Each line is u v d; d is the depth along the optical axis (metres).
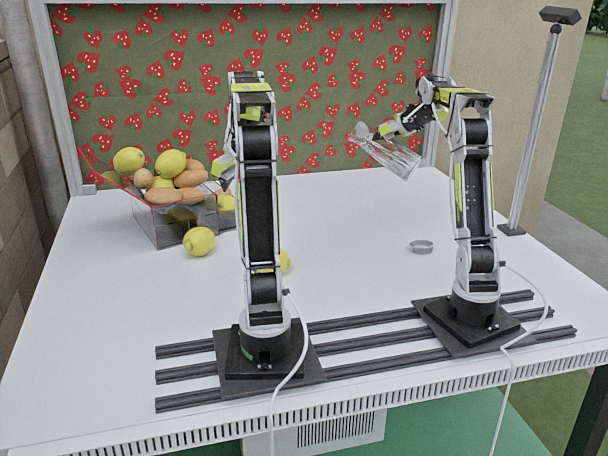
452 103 1.052
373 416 1.432
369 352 1.003
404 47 1.763
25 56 1.609
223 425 0.854
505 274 1.270
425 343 1.030
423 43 1.774
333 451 1.456
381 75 1.788
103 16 1.487
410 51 1.775
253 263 0.915
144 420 0.844
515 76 2.199
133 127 1.650
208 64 1.622
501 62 2.152
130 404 0.875
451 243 1.412
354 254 1.349
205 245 1.296
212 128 1.718
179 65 1.601
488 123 1.015
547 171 2.477
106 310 1.114
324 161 1.880
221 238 1.419
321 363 0.973
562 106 2.330
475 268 0.993
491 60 2.137
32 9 1.402
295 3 1.607
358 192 1.728
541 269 1.294
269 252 0.920
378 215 1.567
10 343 1.483
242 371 0.892
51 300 1.145
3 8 1.538
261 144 0.819
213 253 1.344
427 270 1.282
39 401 0.878
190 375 0.928
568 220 3.402
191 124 1.694
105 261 1.300
